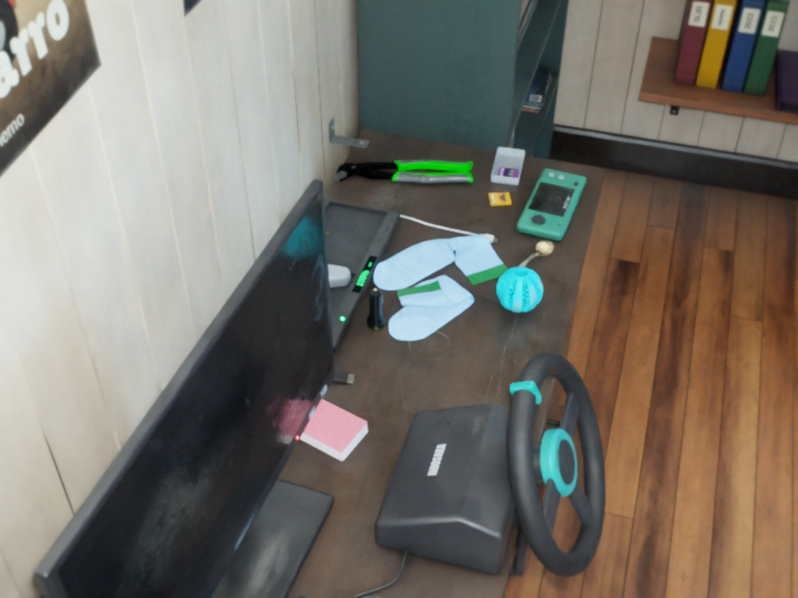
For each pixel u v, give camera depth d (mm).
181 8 1235
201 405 1008
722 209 2932
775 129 2858
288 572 1236
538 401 1147
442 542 1225
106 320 1203
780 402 2402
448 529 1203
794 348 2531
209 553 1123
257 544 1264
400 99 1957
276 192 1688
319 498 1314
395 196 1798
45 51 976
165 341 1374
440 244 1679
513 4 1762
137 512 930
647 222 2892
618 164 3055
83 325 1153
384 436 1406
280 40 1573
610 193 2986
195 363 975
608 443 2312
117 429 1286
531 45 2221
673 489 2221
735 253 2792
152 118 1220
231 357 1050
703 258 2776
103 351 1210
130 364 1287
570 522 2158
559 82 2950
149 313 1310
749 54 2493
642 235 2847
